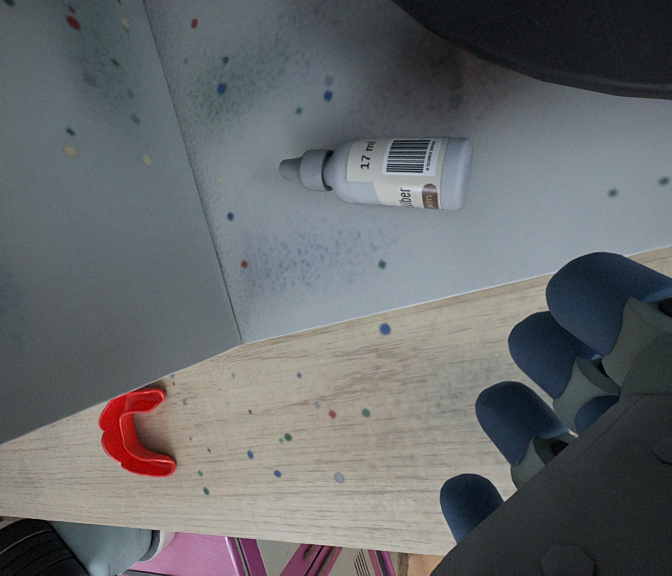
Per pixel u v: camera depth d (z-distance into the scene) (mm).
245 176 191
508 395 82
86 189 150
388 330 181
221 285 203
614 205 126
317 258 179
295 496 222
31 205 131
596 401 63
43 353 123
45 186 136
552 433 75
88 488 324
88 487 323
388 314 180
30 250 127
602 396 63
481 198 144
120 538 572
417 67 147
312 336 200
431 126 148
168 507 277
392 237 161
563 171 131
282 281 190
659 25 96
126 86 180
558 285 64
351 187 141
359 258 169
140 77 189
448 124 145
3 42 136
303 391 208
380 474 194
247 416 229
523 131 135
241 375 227
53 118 145
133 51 189
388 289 165
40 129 140
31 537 527
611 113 123
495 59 114
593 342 59
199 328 183
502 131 138
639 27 97
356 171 137
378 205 148
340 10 157
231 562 611
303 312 187
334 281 177
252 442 231
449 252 152
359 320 187
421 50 146
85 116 157
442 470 179
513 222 140
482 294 160
